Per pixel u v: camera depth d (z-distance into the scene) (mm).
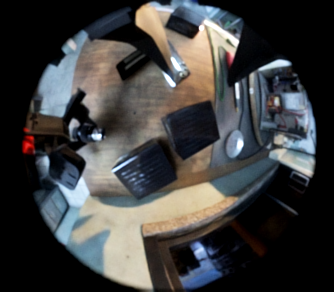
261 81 246
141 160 184
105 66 157
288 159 437
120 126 215
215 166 338
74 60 508
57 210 573
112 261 67
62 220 587
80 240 78
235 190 281
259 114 300
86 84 155
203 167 324
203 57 220
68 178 67
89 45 109
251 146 400
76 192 971
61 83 545
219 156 331
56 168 57
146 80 203
